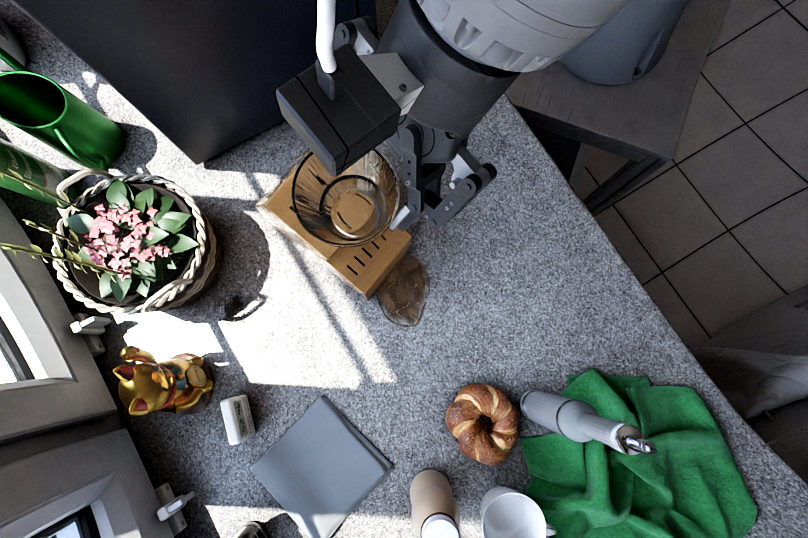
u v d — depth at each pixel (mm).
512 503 645
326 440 659
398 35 225
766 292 1590
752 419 930
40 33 785
